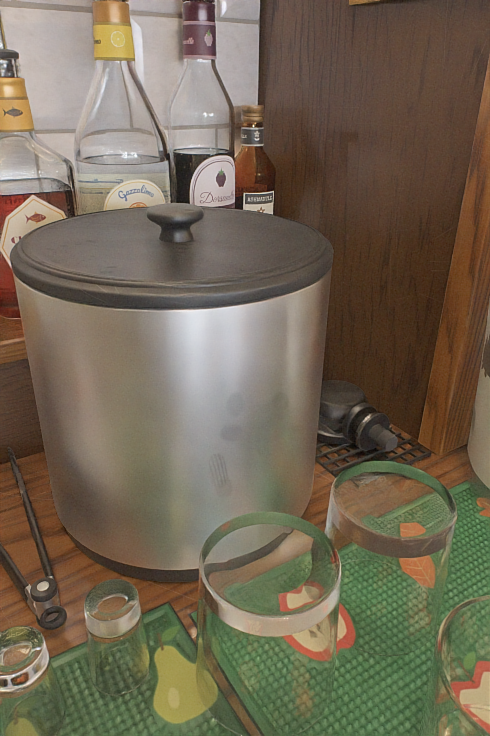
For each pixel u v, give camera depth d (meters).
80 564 0.409
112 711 0.314
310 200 0.609
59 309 0.312
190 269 0.322
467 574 0.404
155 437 0.332
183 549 0.373
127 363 0.311
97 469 0.354
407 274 0.518
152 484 0.348
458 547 0.429
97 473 0.355
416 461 0.526
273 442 0.362
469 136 0.433
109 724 0.307
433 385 0.518
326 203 0.589
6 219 0.462
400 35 0.464
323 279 0.351
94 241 0.373
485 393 0.435
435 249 0.484
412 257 0.508
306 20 0.552
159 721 0.309
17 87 0.453
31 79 0.512
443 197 0.465
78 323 0.309
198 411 0.326
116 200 0.506
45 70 0.515
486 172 0.424
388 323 0.553
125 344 0.306
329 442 0.541
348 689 0.327
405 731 0.307
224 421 0.334
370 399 0.602
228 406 0.330
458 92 0.432
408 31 0.457
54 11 0.504
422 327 0.517
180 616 0.371
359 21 0.497
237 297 0.301
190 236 0.380
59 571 0.403
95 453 0.348
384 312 0.554
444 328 0.492
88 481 0.363
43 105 0.525
